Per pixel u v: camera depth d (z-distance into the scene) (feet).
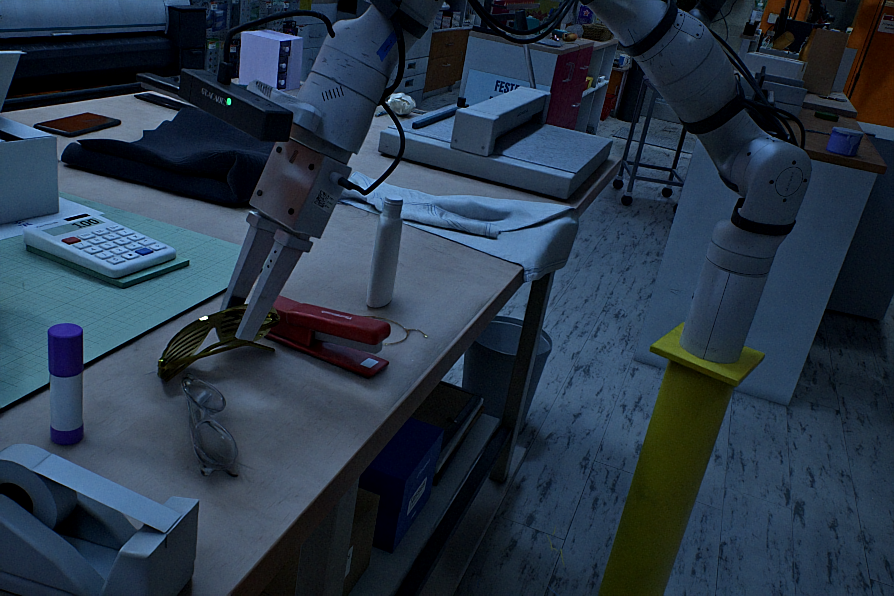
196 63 11.325
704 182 9.676
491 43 15.874
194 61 11.273
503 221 4.611
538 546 7.022
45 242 3.181
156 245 3.312
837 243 9.413
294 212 2.573
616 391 9.820
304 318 2.851
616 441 8.784
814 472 8.885
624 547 4.662
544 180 5.230
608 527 7.419
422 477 5.366
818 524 8.017
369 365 2.839
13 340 2.630
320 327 2.829
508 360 7.975
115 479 2.128
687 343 4.187
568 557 6.958
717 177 9.610
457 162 5.387
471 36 15.962
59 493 1.723
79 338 2.127
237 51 13.927
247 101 2.244
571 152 5.807
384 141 5.512
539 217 4.778
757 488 8.412
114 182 4.187
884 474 9.096
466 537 6.416
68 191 3.963
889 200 12.765
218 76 2.368
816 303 9.701
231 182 4.117
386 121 6.564
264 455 2.320
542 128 6.435
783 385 10.144
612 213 16.905
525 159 5.382
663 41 3.387
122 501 1.700
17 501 1.738
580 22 22.777
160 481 2.149
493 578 6.579
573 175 5.246
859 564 7.555
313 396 2.644
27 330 2.700
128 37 10.338
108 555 1.808
